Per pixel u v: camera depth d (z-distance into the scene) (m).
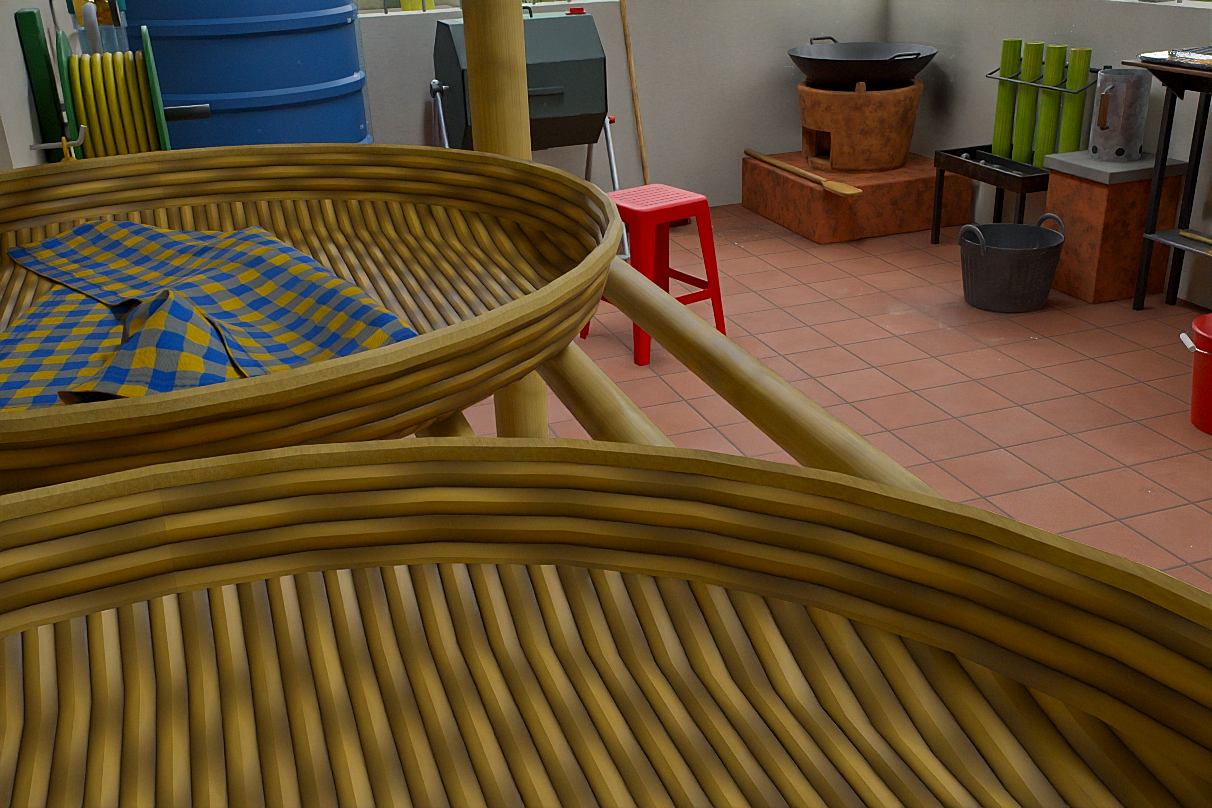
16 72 1.803
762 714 0.223
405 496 0.257
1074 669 0.207
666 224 3.748
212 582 0.253
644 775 0.209
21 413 0.279
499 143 0.661
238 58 3.645
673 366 3.512
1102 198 3.754
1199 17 3.653
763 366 0.402
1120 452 2.878
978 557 0.218
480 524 0.258
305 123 3.807
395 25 4.565
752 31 5.055
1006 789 0.202
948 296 4.014
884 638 0.229
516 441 0.255
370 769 0.213
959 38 4.778
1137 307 3.802
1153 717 0.196
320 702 0.231
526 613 0.250
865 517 0.230
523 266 0.502
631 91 4.974
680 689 0.231
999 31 4.540
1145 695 0.198
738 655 0.236
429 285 0.482
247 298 0.450
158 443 0.292
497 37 0.639
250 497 0.253
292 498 0.255
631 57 4.821
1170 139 3.835
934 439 2.983
